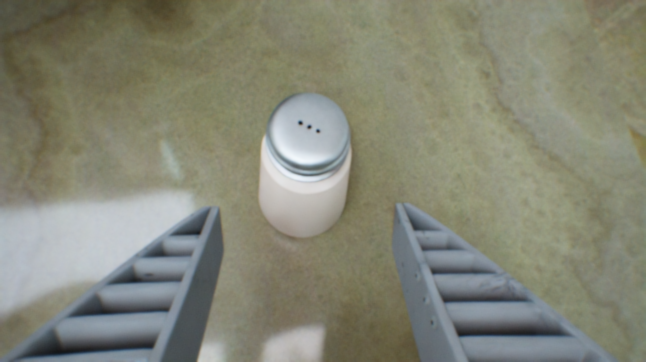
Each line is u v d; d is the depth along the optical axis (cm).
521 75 36.0
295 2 35.9
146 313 11.0
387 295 30.5
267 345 28.9
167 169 31.4
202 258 13.2
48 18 33.5
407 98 34.6
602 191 34.0
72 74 32.6
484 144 34.2
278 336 29.1
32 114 31.6
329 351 29.2
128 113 32.2
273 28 35.1
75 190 30.5
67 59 32.9
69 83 32.4
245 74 33.9
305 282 30.2
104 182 30.8
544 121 35.1
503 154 34.1
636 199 34.0
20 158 30.7
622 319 31.6
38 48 32.9
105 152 31.3
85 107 32.1
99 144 31.5
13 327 28.1
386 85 34.8
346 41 35.5
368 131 33.6
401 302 30.4
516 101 35.4
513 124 34.8
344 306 30.0
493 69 36.0
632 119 35.9
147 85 32.9
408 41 36.0
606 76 36.6
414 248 13.5
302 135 21.2
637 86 36.7
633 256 32.8
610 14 38.2
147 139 31.9
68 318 10.9
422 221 15.3
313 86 34.2
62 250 29.4
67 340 10.9
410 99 34.6
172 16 34.6
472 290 12.4
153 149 31.7
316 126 21.4
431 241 14.3
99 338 10.9
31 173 30.5
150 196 30.8
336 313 29.9
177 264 12.8
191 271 12.3
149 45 33.8
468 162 33.7
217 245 15.3
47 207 30.1
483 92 35.3
